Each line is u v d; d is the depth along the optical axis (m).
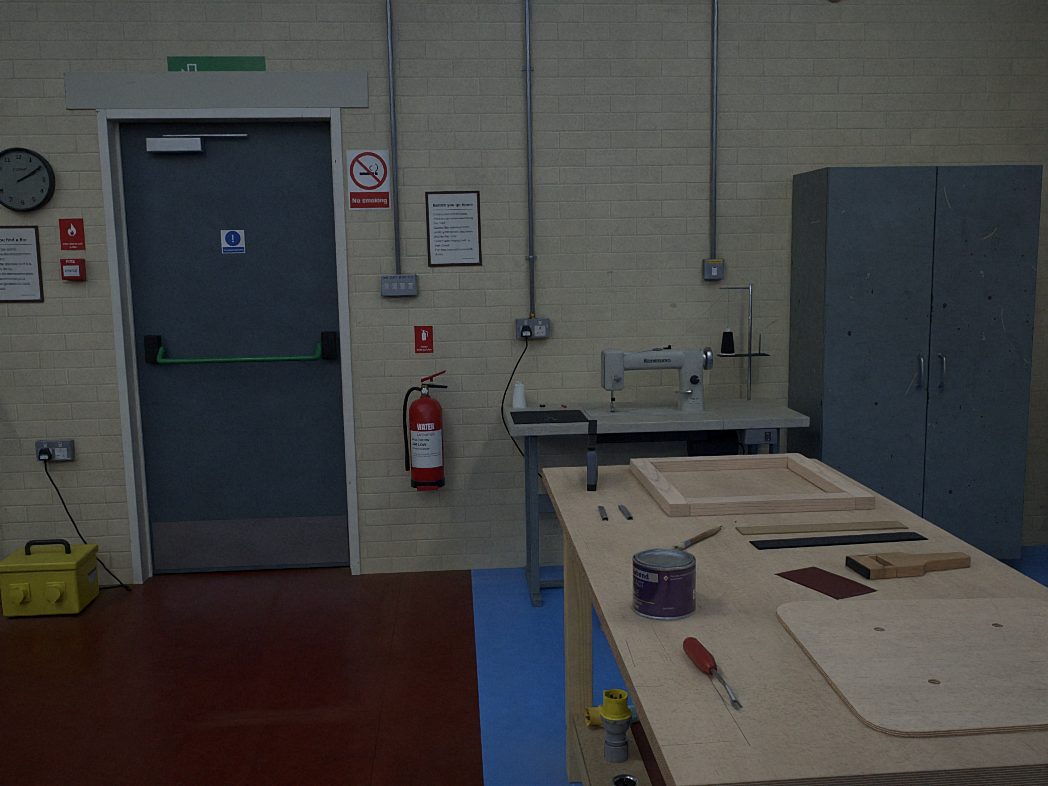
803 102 4.274
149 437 4.350
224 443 4.381
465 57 4.132
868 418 4.061
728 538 1.951
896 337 4.020
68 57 4.005
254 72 4.064
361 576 4.381
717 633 1.466
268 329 4.325
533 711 3.057
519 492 4.421
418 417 4.170
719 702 1.242
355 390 4.295
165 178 4.199
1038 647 1.373
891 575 1.697
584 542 1.941
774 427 3.877
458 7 4.101
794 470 2.526
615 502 2.249
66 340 4.165
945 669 1.306
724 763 1.093
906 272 3.985
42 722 3.040
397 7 4.081
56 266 4.118
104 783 2.678
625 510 2.147
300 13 4.053
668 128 4.243
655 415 3.988
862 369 4.028
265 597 4.131
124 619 3.904
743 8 4.196
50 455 4.177
